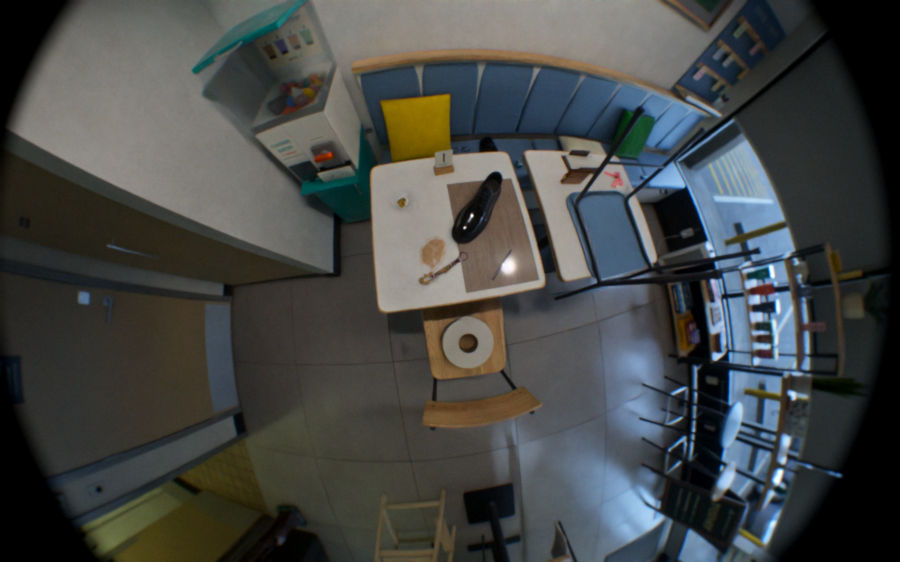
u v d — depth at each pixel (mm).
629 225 721
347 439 1149
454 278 682
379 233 719
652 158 1189
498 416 554
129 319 495
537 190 764
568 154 795
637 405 1161
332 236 1388
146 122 201
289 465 1056
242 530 598
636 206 758
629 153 1091
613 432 1119
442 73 756
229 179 529
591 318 1354
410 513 991
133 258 478
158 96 209
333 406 1209
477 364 801
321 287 1413
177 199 335
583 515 915
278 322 1344
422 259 696
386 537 909
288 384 1233
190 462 540
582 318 1356
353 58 652
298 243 973
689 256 1114
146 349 563
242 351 1275
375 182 769
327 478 1050
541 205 751
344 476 1065
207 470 919
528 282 678
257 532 654
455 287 675
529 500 1007
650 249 708
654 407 1140
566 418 1179
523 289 673
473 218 661
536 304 1386
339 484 1042
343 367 1281
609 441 1101
